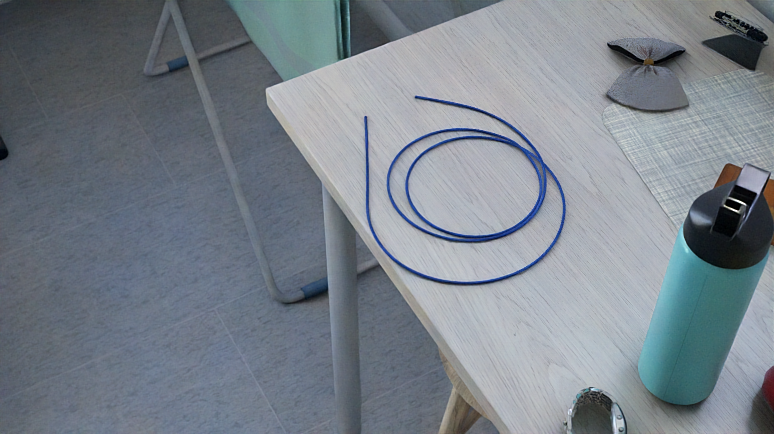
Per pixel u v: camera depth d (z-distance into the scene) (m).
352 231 1.460
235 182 1.948
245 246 2.125
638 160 1.238
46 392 1.918
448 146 1.254
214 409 1.897
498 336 1.089
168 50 2.485
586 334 1.090
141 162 2.266
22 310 2.029
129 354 1.968
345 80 1.323
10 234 2.143
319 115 1.285
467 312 1.107
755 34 1.298
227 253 2.114
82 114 2.354
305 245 2.127
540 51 1.357
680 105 1.287
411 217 1.186
